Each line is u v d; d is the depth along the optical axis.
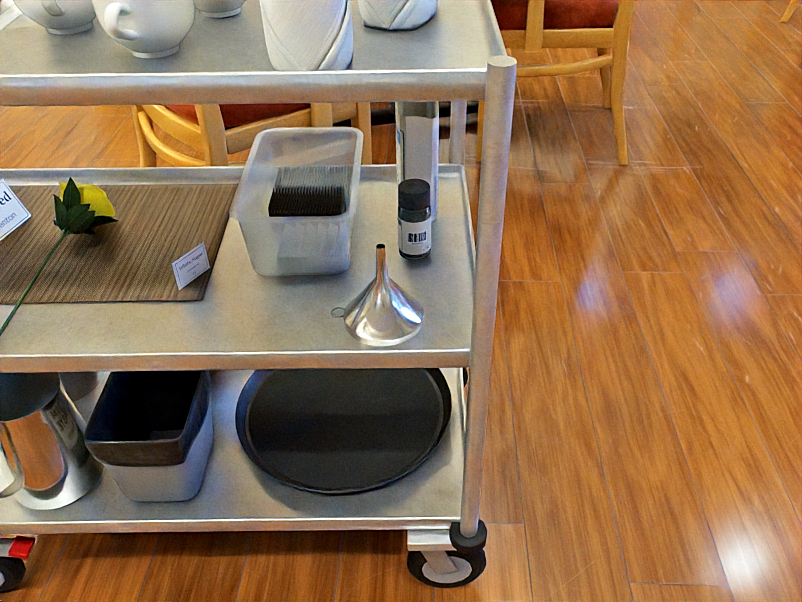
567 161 2.265
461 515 0.986
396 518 1.022
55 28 0.738
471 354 0.793
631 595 1.142
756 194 2.089
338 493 1.070
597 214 2.020
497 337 1.623
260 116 1.569
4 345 0.862
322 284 0.945
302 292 0.933
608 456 1.357
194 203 1.107
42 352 0.851
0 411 1.050
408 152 0.982
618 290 1.750
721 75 2.780
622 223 1.982
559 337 1.620
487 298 0.734
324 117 1.618
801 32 3.131
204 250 0.953
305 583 1.166
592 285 1.767
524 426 1.417
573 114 2.533
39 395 1.083
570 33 2.007
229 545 1.223
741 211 2.019
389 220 1.065
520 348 1.594
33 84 0.618
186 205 1.103
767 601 1.132
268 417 1.192
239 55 0.694
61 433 1.016
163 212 1.088
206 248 1.011
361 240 1.024
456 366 0.831
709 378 1.512
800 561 1.185
